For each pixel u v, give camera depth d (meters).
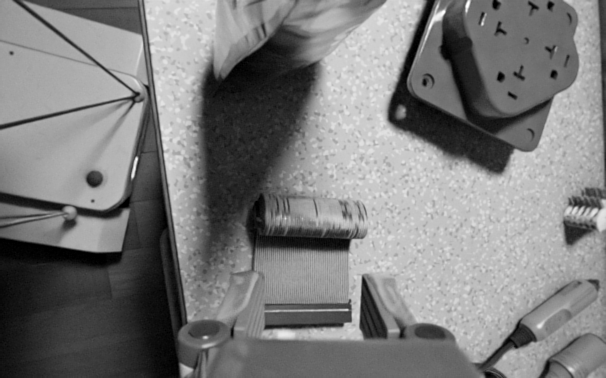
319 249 0.258
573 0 0.306
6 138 0.780
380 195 0.269
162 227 1.091
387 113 0.266
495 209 0.298
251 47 0.146
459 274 0.293
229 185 0.240
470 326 0.300
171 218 0.232
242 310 0.129
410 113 0.271
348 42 0.255
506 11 0.231
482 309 0.302
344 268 0.262
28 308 1.009
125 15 1.024
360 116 0.261
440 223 0.285
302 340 0.050
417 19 0.268
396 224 0.274
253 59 0.172
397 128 0.269
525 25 0.236
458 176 0.286
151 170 1.072
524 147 0.266
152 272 1.092
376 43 0.260
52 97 0.798
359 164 0.263
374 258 0.271
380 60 0.262
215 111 0.234
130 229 1.068
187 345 0.109
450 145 0.282
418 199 0.278
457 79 0.246
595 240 0.332
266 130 0.244
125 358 1.088
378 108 0.264
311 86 0.250
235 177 0.240
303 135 0.251
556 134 0.310
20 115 0.784
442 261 0.288
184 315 0.238
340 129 0.257
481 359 0.305
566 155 0.315
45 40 0.841
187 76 0.228
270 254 0.249
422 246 0.282
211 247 0.239
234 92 0.233
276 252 0.250
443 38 0.242
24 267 1.000
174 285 0.367
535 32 0.238
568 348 0.320
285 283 0.248
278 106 0.245
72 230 0.885
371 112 0.263
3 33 0.817
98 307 1.058
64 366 1.044
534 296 0.316
